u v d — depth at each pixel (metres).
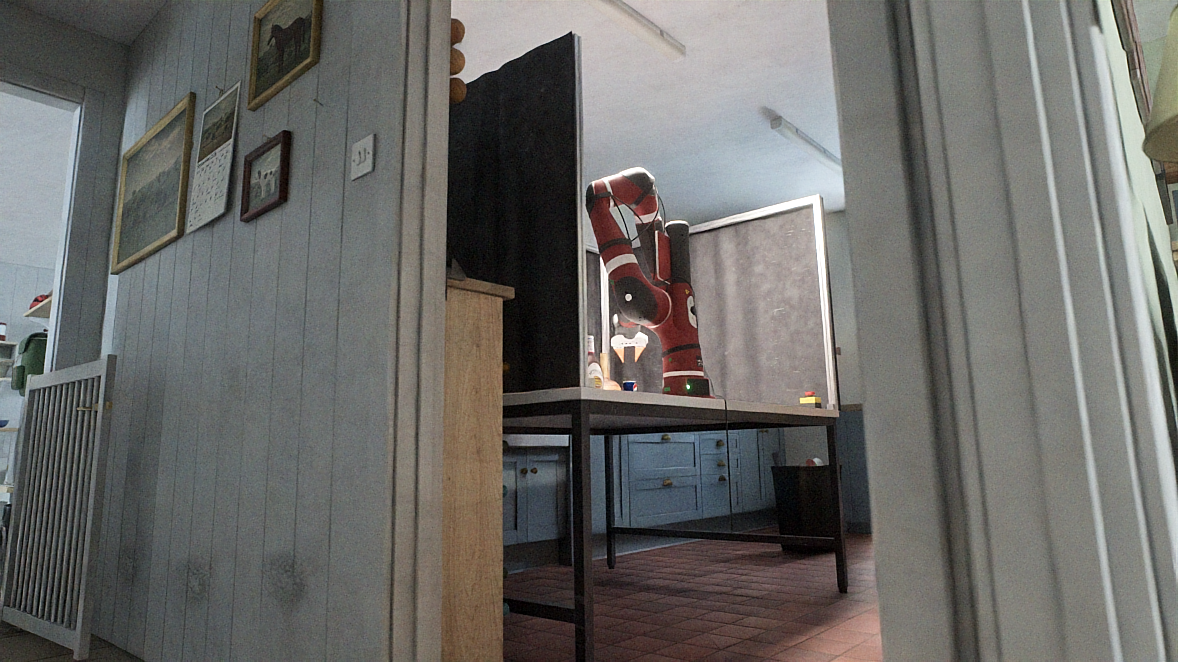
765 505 5.566
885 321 0.769
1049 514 0.531
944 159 0.629
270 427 1.742
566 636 2.375
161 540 2.141
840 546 3.016
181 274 2.292
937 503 0.714
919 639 0.709
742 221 3.584
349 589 1.429
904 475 0.738
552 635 2.387
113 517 2.469
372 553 1.358
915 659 0.709
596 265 4.081
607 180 2.430
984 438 0.575
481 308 1.731
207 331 2.087
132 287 2.630
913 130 0.791
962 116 0.615
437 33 1.570
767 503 5.594
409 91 1.506
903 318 0.757
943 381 0.740
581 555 1.763
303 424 1.632
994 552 0.561
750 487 5.444
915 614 0.714
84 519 2.183
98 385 2.257
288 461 1.660
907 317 0.754
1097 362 0.531
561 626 2.512
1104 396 0.525
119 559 2.376
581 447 1.805
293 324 1.723
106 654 2.225
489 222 2.100
